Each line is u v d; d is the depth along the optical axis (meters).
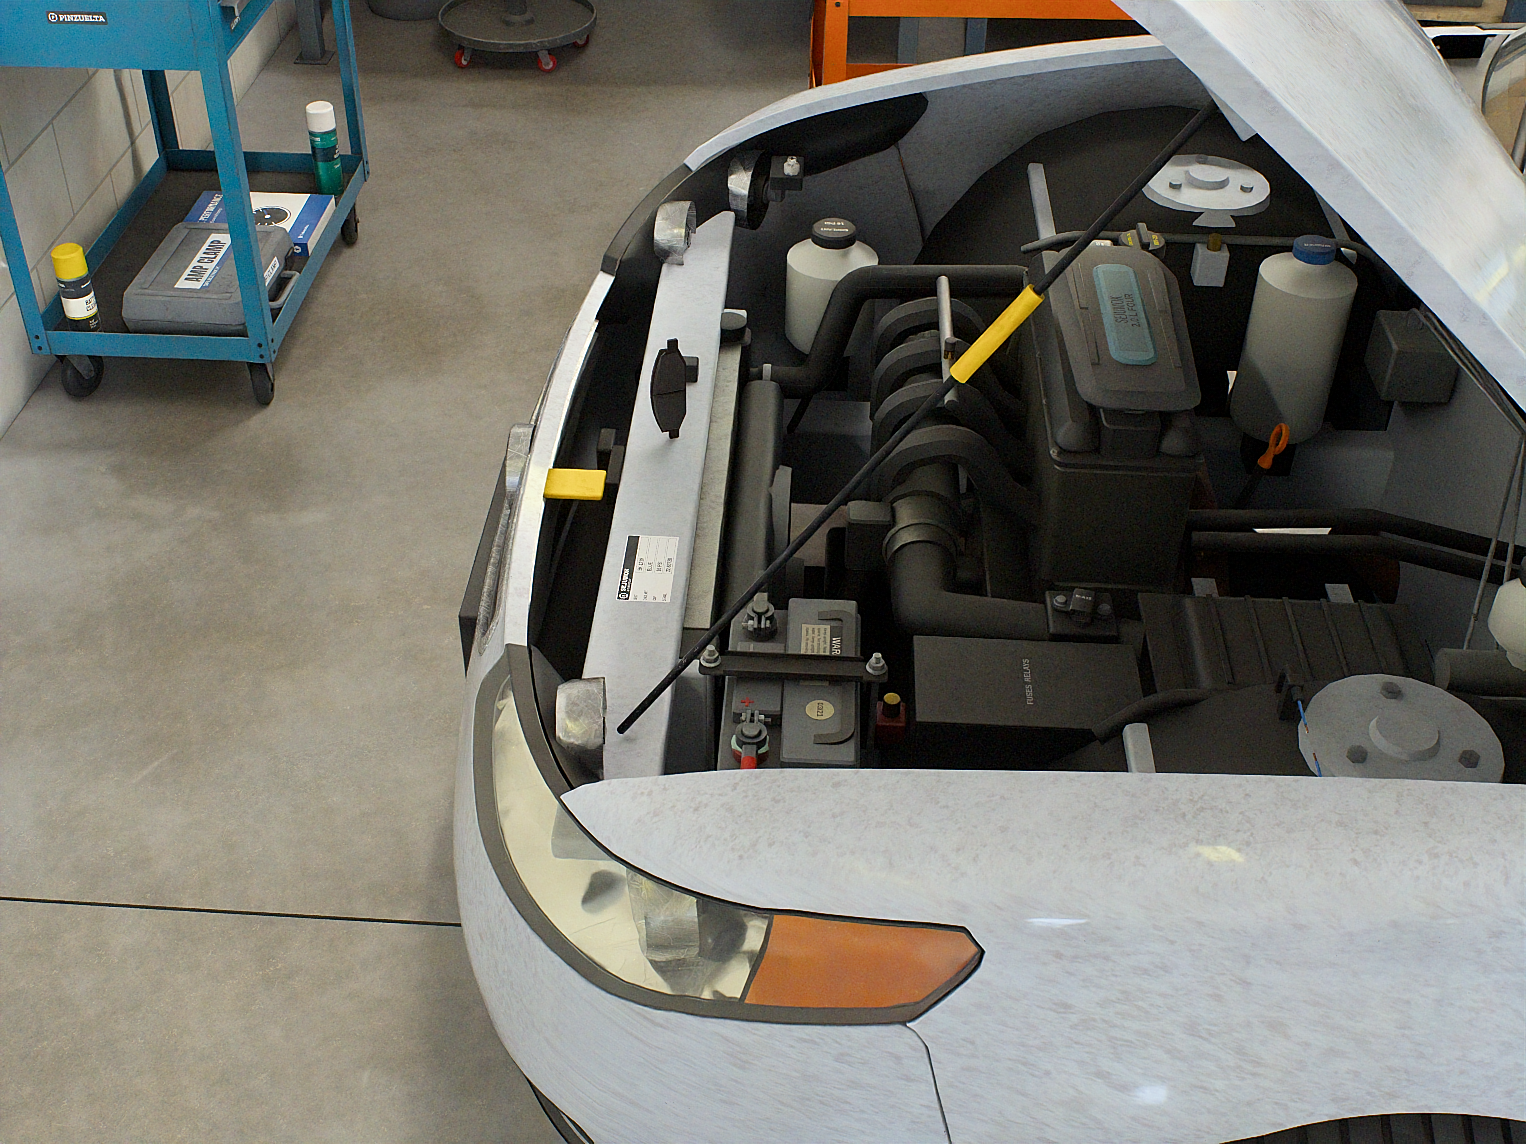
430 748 2.525
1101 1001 1.266
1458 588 2.144
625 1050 1.436
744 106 4.354
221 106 2.815
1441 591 2.202
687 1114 1.439
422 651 2.694
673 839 1.354
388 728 2.556
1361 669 1.648
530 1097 2.059
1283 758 1.471
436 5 4.782
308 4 4.451
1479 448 2.095
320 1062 2.092
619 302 2.292
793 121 2.489
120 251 3.433
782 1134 1.406
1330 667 1.650
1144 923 1.238
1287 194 2.368
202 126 4.081
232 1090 2.058
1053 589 1.945
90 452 3.108
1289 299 2.166
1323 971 1.231
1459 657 1.623
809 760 1.514
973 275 2.206
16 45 2.769
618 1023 1.429
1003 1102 1.316
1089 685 1.652
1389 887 1.210
